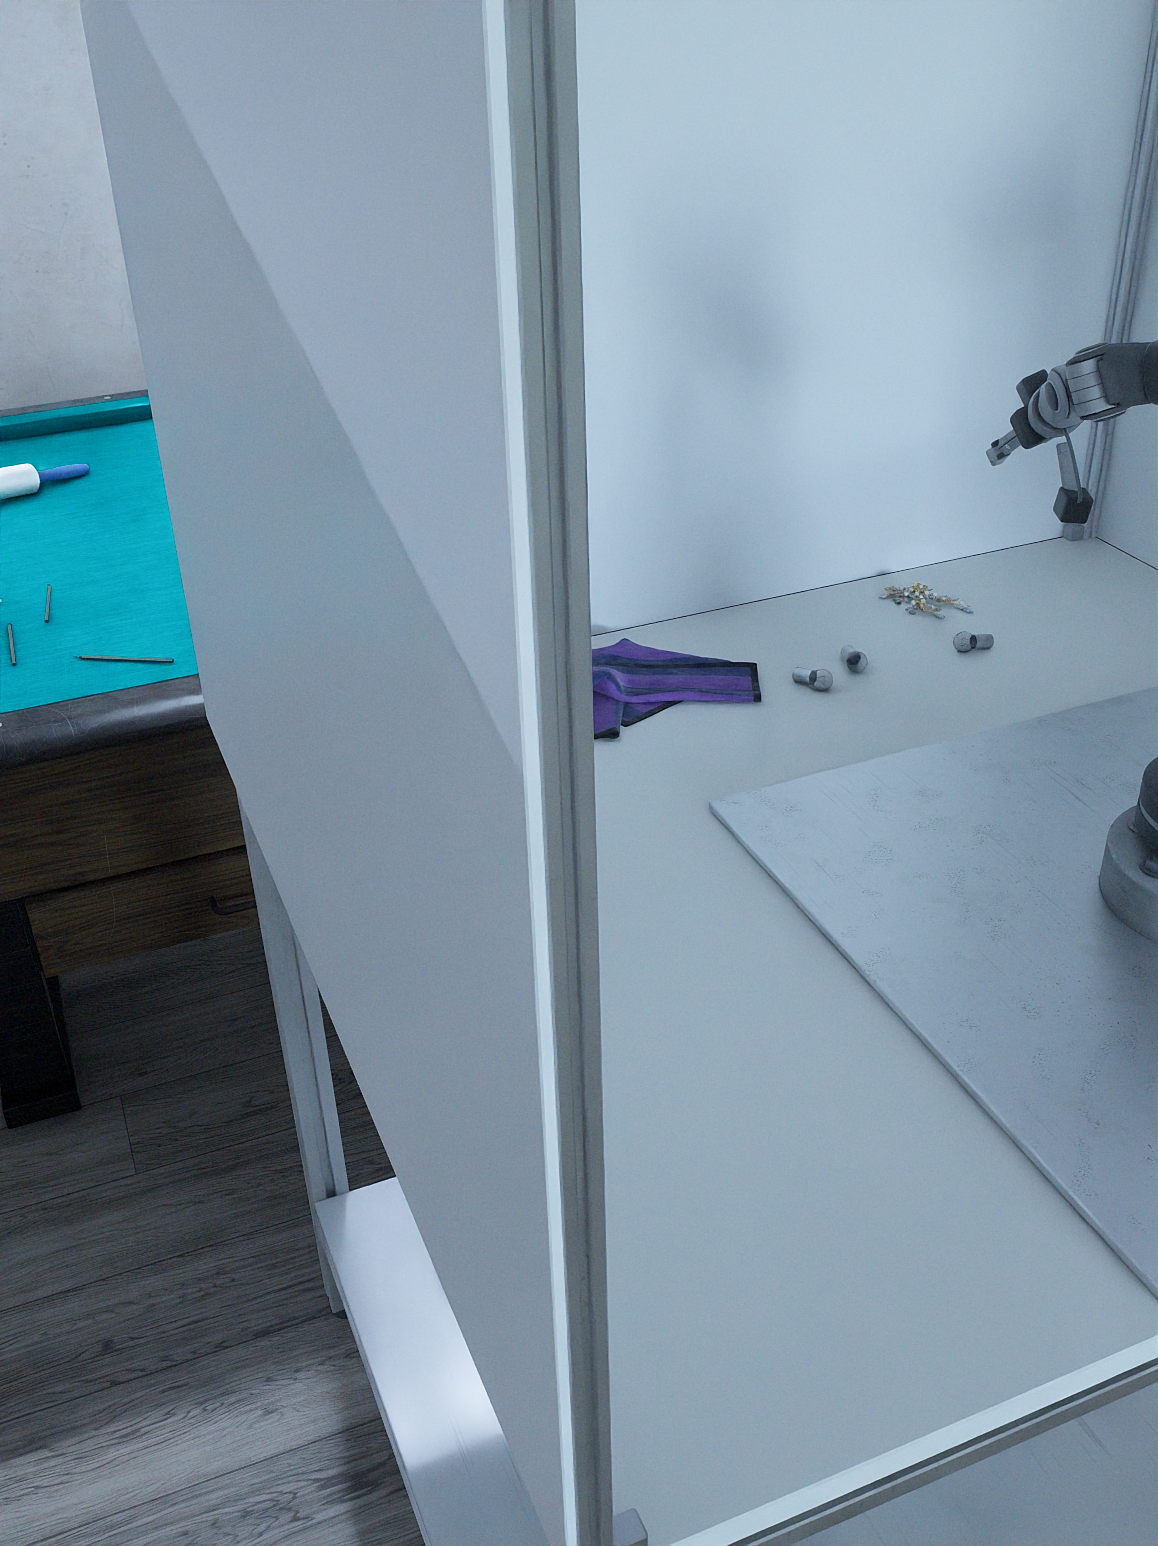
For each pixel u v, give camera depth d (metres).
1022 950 1.167
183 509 1.306
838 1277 0.916
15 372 3.816
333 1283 1.948
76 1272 2.071
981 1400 0.839
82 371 3.878
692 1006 1.137
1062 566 1.813
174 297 1.049
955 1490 1.509
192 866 1.947
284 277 0.678
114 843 1.903
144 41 0.915
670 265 1.507
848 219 1.559
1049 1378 0.850
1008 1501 1.496
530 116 0.392
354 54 0.492
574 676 0.484
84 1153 2.265
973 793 1.364
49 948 1.924
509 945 0.566
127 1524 1.749
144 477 2.659
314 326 0.642
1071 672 1.579
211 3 0.695
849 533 1.758
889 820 1.329
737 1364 0.865
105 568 2.313
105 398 2.937
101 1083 2.397
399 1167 0.973
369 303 0.546
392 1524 1.741
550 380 0.436
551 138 0.400
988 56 1.531
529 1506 1.508
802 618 1.709
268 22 0.596
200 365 1.002
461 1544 1.475
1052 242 1.672
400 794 0.695
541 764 0.497
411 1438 1.578
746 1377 0.857
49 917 1.902
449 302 0.456
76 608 2.189
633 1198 0.975
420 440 0.523
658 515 1.644
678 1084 1.065
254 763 1.231
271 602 0.940
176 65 0.825
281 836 1.169
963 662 1.606
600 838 1.336
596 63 1.381
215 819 1.942
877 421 1.697
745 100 1.454
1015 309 1.696
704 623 1.705
